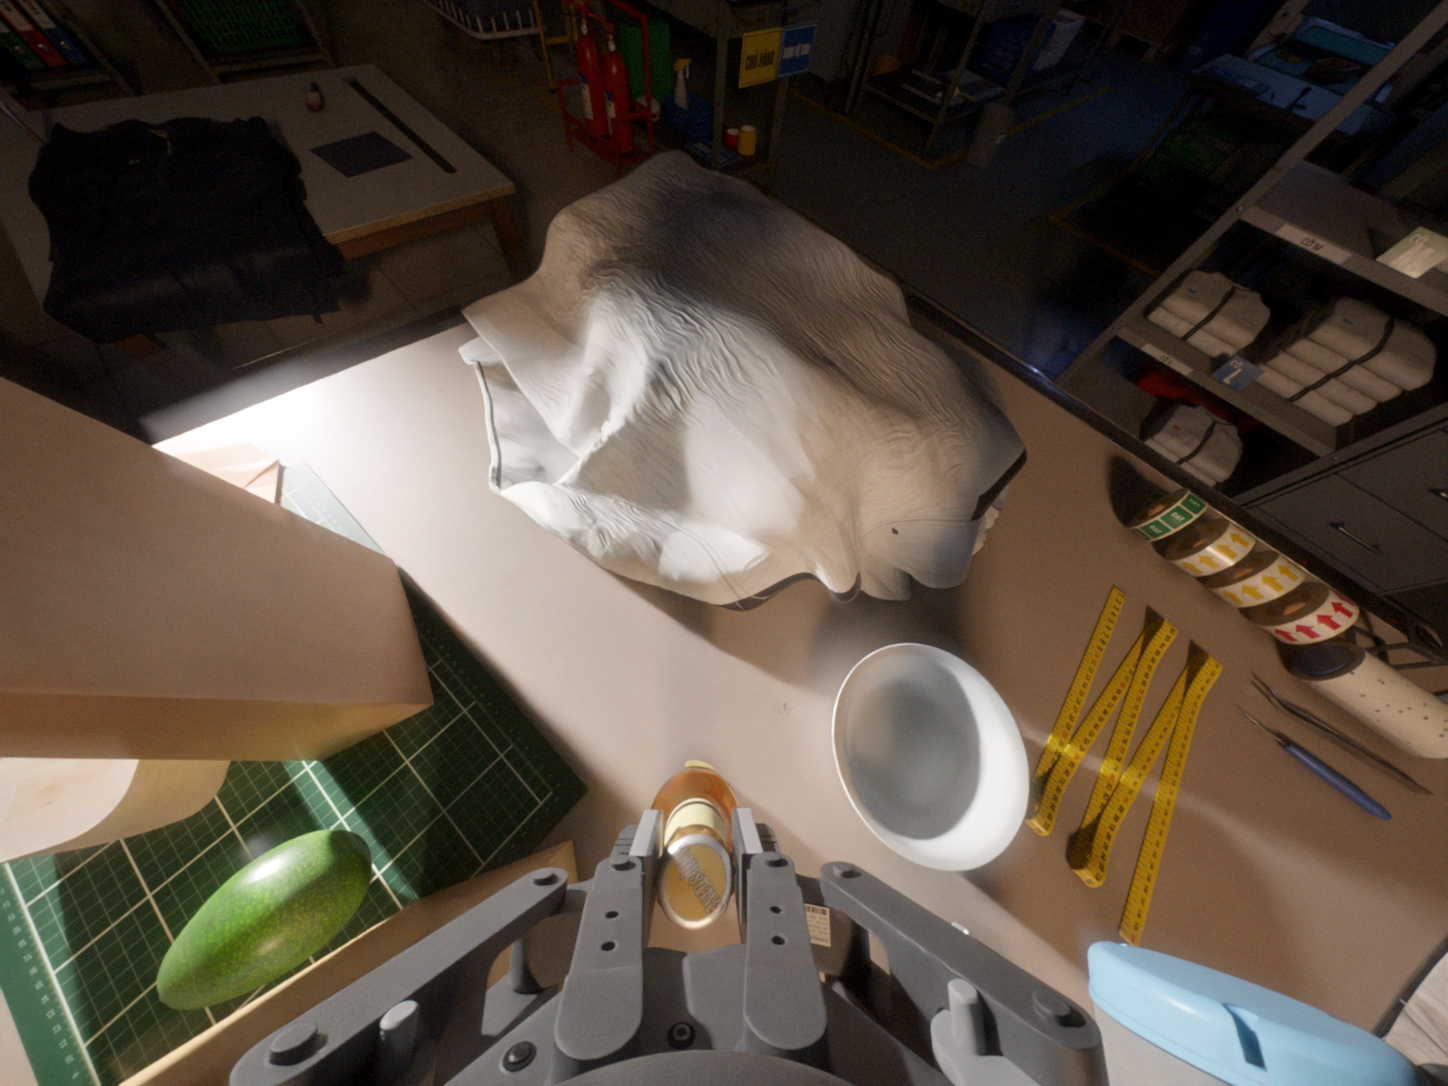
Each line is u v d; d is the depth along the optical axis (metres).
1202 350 1.354
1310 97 2.140
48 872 0.271
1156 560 0.478
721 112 2.007
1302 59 2.408
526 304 0.551
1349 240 1.033
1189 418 1.599
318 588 0.278
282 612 0.244
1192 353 1.355
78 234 1.128
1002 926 0.311
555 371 0.500
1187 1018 0.150
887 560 0.428
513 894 0.097
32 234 1.162
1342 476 1.222
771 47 1.826
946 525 0.385
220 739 0.235
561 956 0.096
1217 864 0.344
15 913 0.261
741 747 0.347
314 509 0.400
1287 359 1.240
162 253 1.119
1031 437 0.548
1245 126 2.735
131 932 0.262
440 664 0.350
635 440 0.391
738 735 0.351
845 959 0.098
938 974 0.077
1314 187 1.172
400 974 0.073
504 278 1.920
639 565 0.363
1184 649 0.430
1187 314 1.329
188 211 1.213
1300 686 0.425
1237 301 1.339
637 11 1.910
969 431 0.385
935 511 0.378
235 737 0.243
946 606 0.425
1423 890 0.351
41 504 0.164
